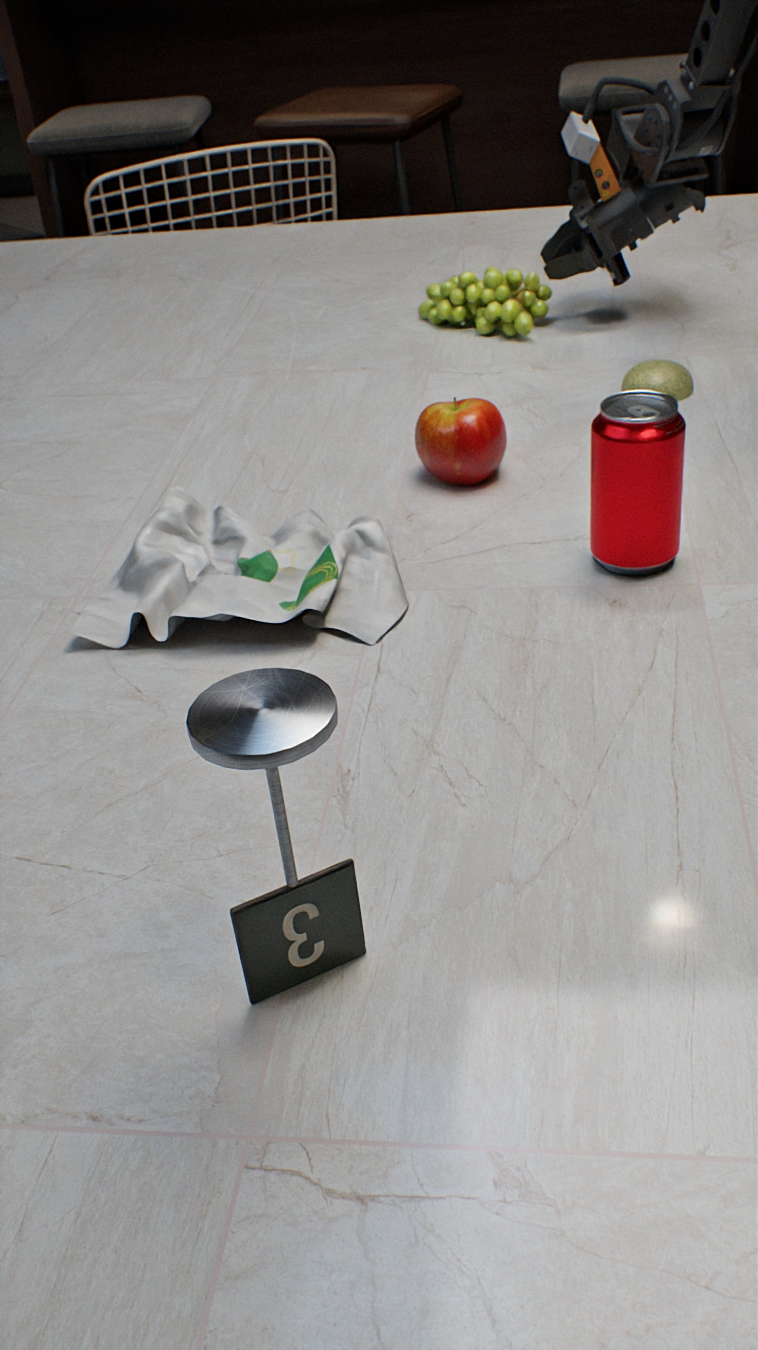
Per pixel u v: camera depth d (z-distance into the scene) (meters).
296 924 0.578
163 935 0.636
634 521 0.866
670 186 1.279
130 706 0.816
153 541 0.939
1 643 0.900
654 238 1.631
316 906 0.578
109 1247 0.493
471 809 0.698
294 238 1.800
